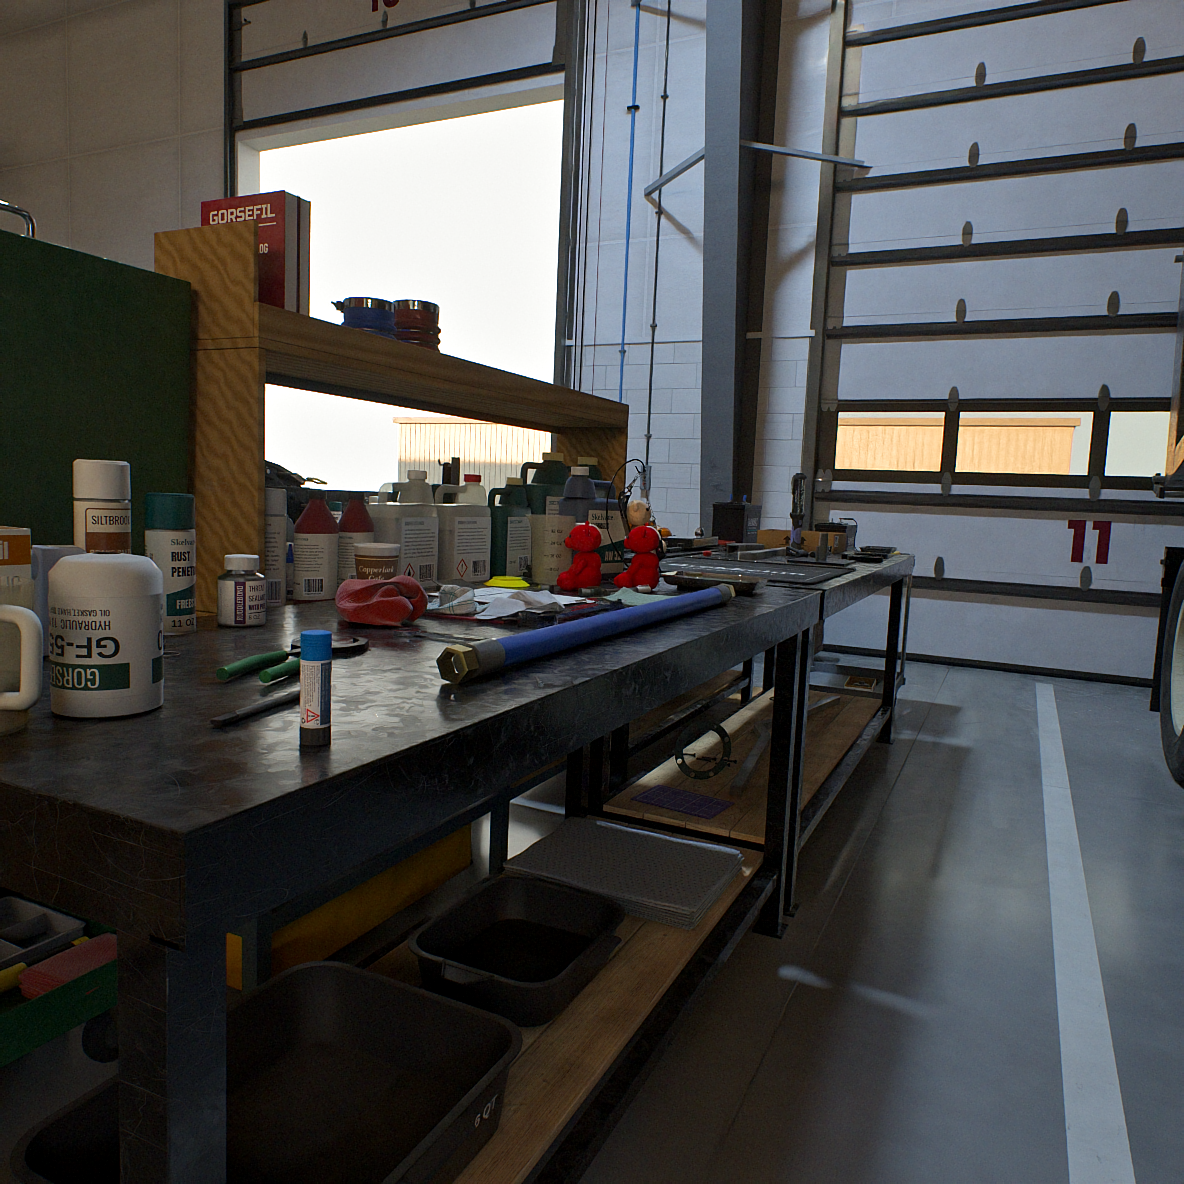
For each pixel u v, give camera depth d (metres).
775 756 2.315
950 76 6.268
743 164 6.649
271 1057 1.424
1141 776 3.949
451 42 7.990
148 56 9.692
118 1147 1.184
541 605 1.493
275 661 1.071
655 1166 1.521
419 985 1.681
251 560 1.342
